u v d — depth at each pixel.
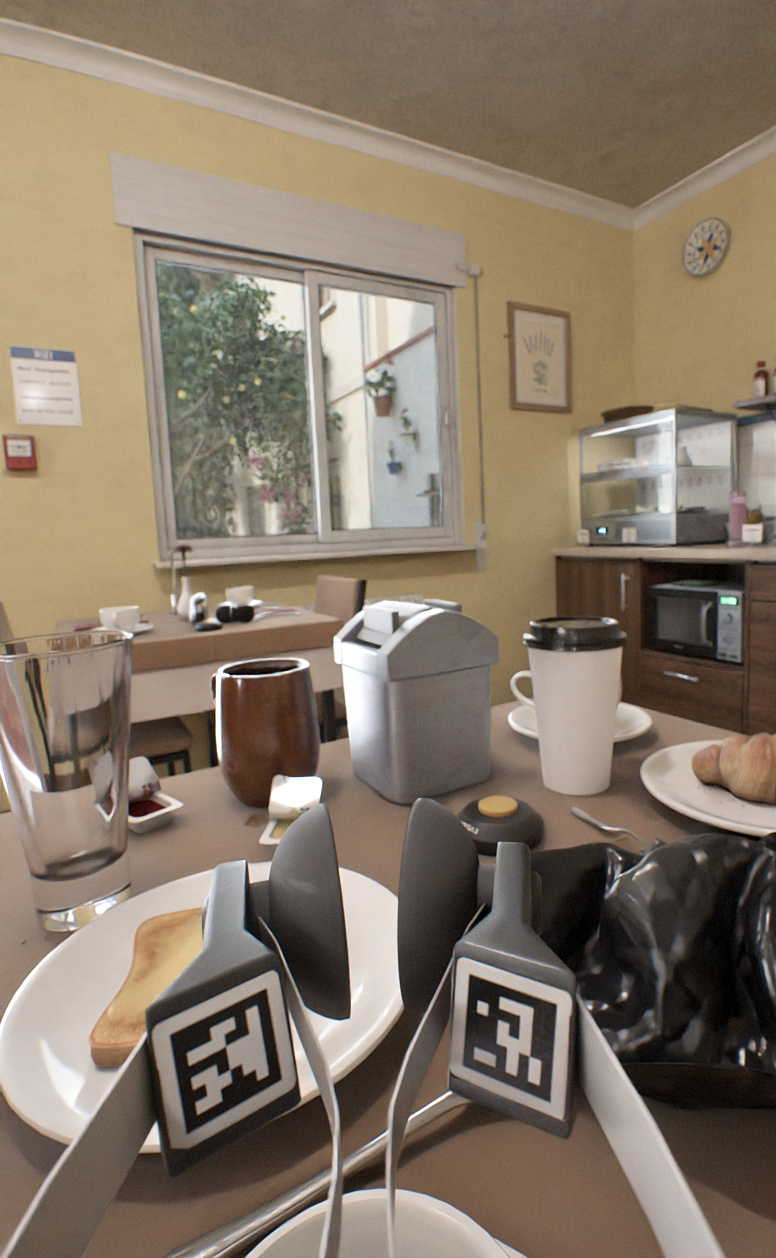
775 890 0.276
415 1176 0.230
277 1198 0.218
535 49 2.238
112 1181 0.077
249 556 2.630
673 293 3.337
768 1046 0.270
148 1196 0.226
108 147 2.209
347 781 0.610
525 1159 0.235
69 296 2.190
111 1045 0.267
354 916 0.370
